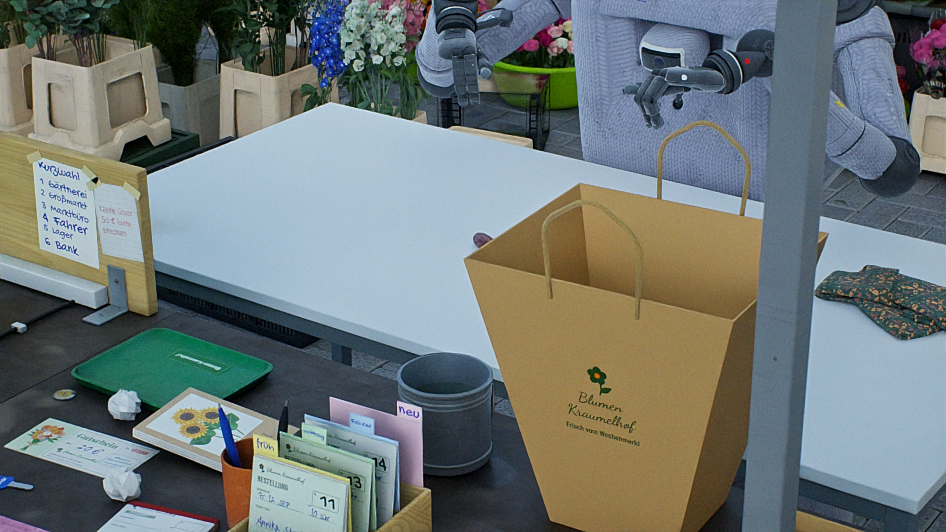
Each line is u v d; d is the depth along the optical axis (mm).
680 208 1816
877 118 2698
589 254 1880
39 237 2344
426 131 3262
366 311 2536
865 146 2614
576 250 1864
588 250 1880
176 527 1791
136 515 1813
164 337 2197
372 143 3202
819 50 1179
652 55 2899
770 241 1244
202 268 2681
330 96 4684
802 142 1204
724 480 1803
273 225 2840
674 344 1603
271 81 4768
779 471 1306
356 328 2504
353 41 4523
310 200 2941
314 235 2801
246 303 2639
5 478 1894
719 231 1798
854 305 2549
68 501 1854
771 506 1321
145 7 4795
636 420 1677
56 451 1950
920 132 5153
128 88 4529
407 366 1927
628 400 1669
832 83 2977
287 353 2176
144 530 1786
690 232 1815
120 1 4476
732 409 1697
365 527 1639
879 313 2482
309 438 1652
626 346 1635
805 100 1192
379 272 2665
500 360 1731
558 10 3109
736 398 1692
